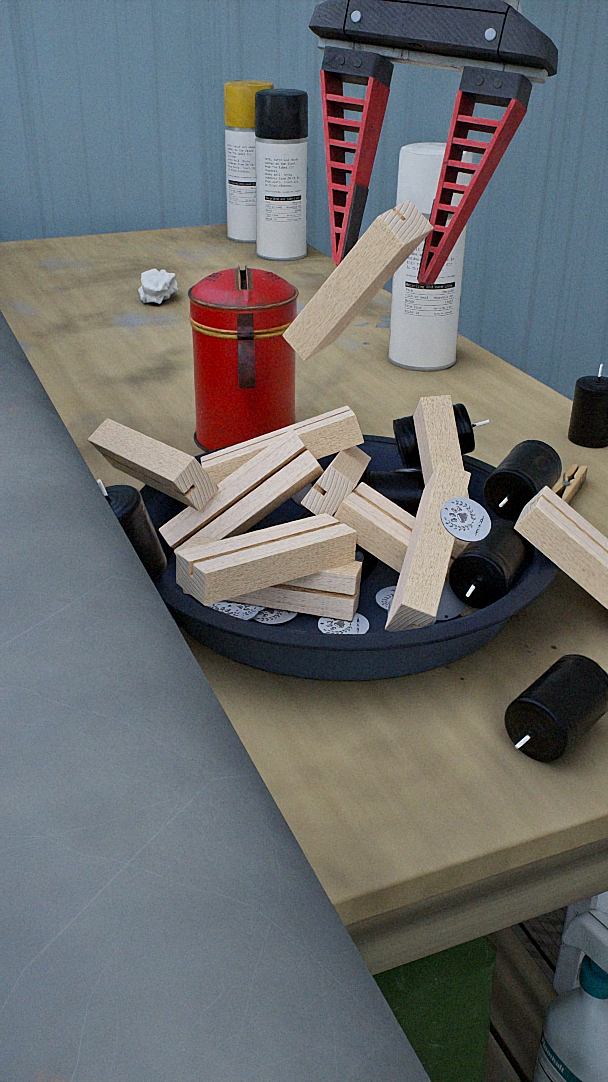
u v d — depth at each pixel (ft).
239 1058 0.393
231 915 0.450
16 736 0.550
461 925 1.770
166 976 0.423
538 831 1.579
